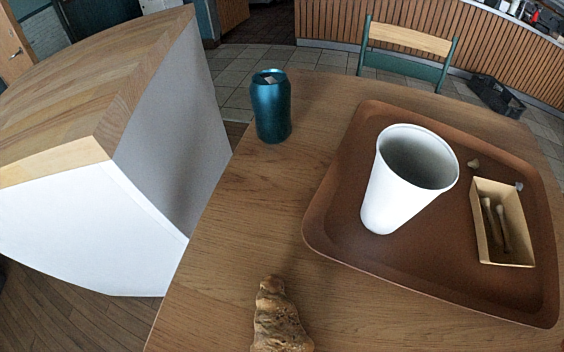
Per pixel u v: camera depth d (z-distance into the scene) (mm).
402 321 221
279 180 352
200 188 507
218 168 729
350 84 518
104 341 725
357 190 334
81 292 857
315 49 2361
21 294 773
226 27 2507
